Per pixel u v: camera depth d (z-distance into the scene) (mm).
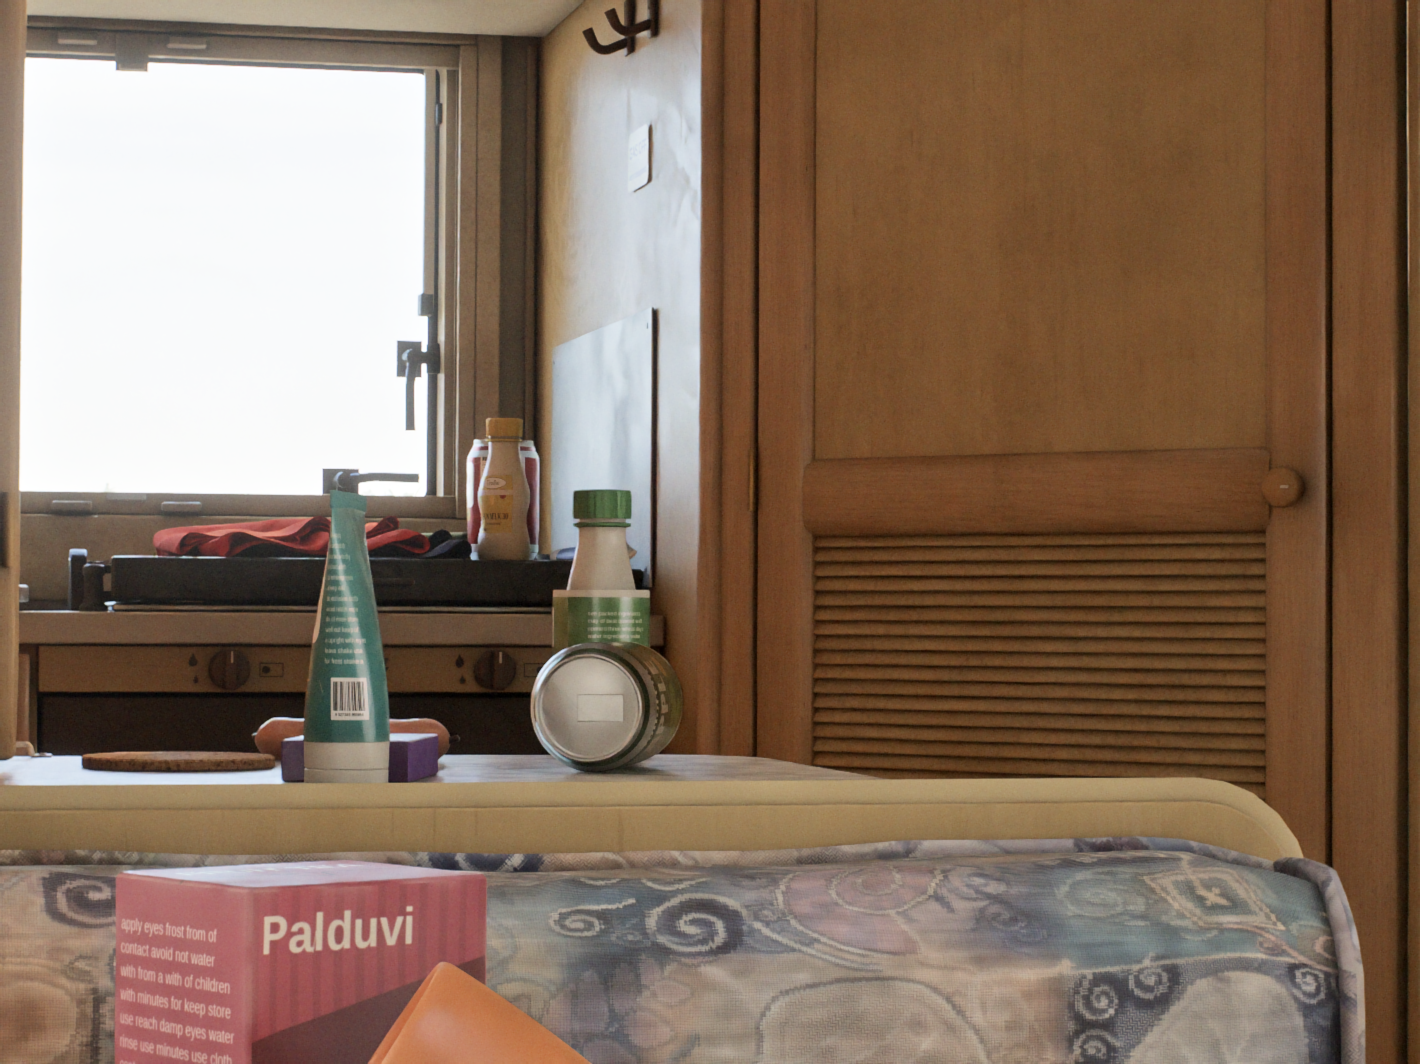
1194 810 1493
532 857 1405
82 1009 1265
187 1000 811
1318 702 2395
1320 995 1400
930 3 2613
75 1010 1265
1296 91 2416
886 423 2627
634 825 1434
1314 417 2402
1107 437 2511
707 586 2704
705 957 1333
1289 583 2410
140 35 3364
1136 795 1493
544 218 3440
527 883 1350
